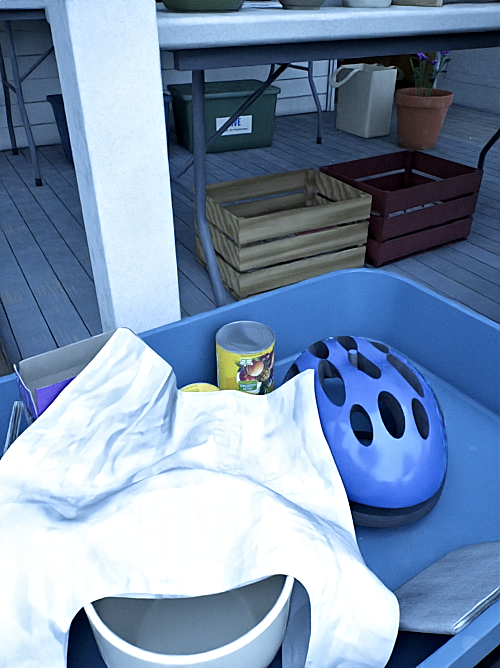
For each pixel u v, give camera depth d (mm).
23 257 1868
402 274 1752
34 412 485
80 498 490
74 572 391
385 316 849
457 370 761
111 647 360
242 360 681
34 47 2880
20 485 470
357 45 1073
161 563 409
